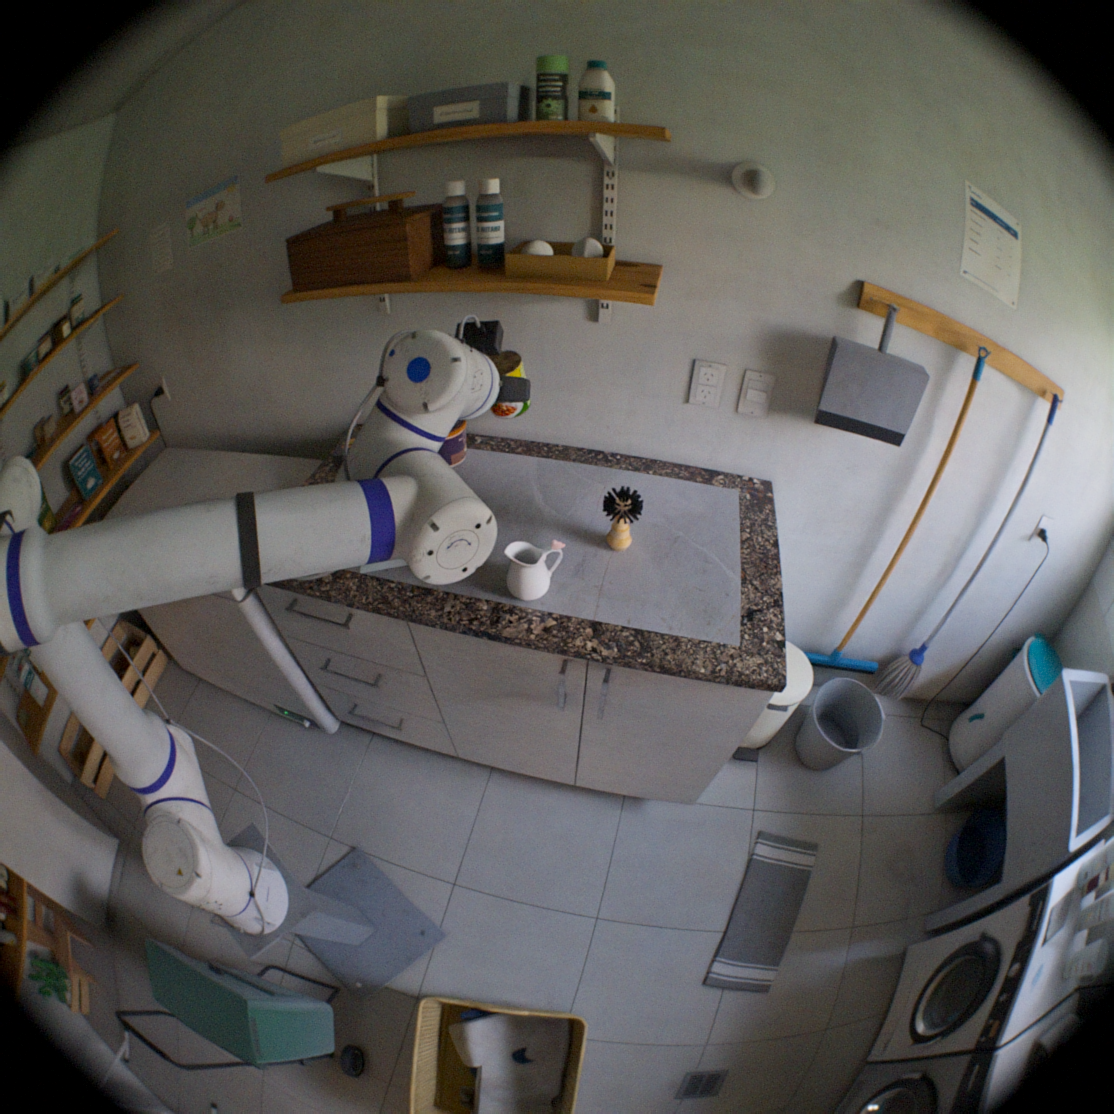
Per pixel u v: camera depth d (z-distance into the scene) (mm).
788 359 1044
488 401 669
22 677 915
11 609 213
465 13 495
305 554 437
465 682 1178
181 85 385
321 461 1425
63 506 1311
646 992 1122
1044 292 573
